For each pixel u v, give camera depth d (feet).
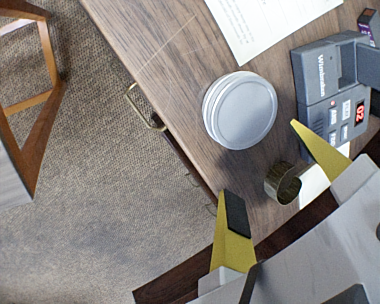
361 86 0.790
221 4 0.565
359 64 0.709
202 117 0.724
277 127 0.865
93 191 3.542
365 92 0.814
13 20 1.955
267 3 0.606
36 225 3.393
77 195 3.461
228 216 0.416
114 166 3.486
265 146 0.887
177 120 0.697
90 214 3.720
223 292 0.239
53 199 3.319
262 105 0.678
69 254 3.960
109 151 3.342
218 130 0.659
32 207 3.221
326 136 0.883
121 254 4.454
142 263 4.829
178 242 4.892
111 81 2.887
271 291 0.187
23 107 2.176
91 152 3.237
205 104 0.678
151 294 1.580
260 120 0.702
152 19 0.530
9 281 3.695
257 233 1.179
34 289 4.078
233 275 0.314
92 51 2.603
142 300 1.568
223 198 0.463
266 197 1.049
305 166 1.064
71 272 4.213
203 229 4.980
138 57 0.567
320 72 0.710
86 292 4.713
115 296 5.170
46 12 1.870
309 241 0.187
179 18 0.553
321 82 0.735
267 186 0.970
